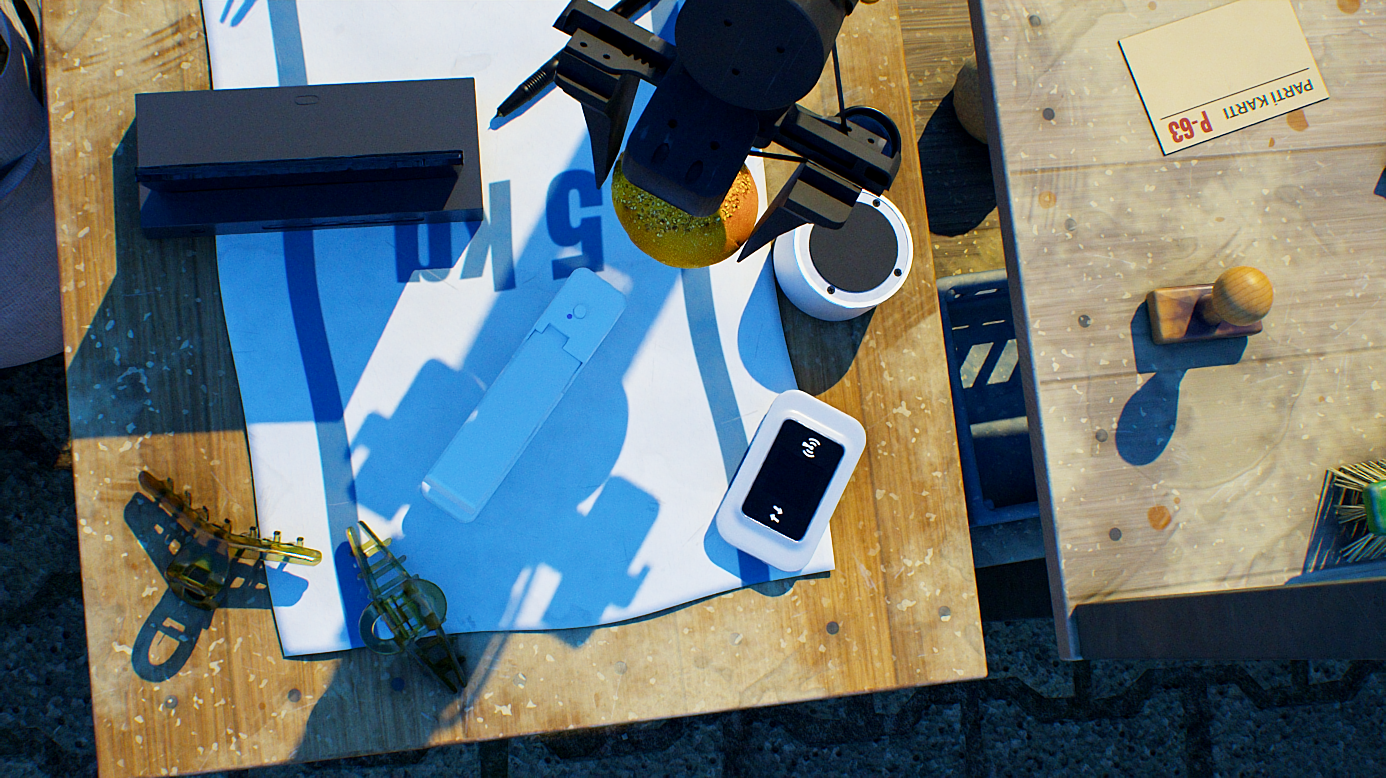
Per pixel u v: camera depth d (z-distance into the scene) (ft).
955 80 5.549
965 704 6.025
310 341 3.408
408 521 3.382
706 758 5.881
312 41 3.486
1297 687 6.186
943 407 3.558
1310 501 3.494
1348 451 3.519
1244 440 3.493
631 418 3.466
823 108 3.609
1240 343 3.519
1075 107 3.540
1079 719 6.068
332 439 3.388
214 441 3.364
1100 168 3.530
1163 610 2.997
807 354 3.536
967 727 6.015
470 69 3.520
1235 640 2.740
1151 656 3.063
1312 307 3.550
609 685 3.399
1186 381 3.494
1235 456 3.486
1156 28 3.583
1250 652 2.693
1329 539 3.489
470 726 3.355
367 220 3.413
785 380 3.516
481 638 3.380
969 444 4.990
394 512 3.381
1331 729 6.175
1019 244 3.487
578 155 3.523
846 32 3.638
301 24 3.489
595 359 3.475
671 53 2.942
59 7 3.436
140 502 3.331
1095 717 6.078
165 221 3.319
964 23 5.579
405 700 3.346
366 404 3.405
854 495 3.511
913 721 5.994
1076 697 6.079
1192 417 3.485
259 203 3.344
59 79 3.417
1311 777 6.142
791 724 5.941
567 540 3.422
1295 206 3.575
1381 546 3.449
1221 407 3.496
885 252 3.438
